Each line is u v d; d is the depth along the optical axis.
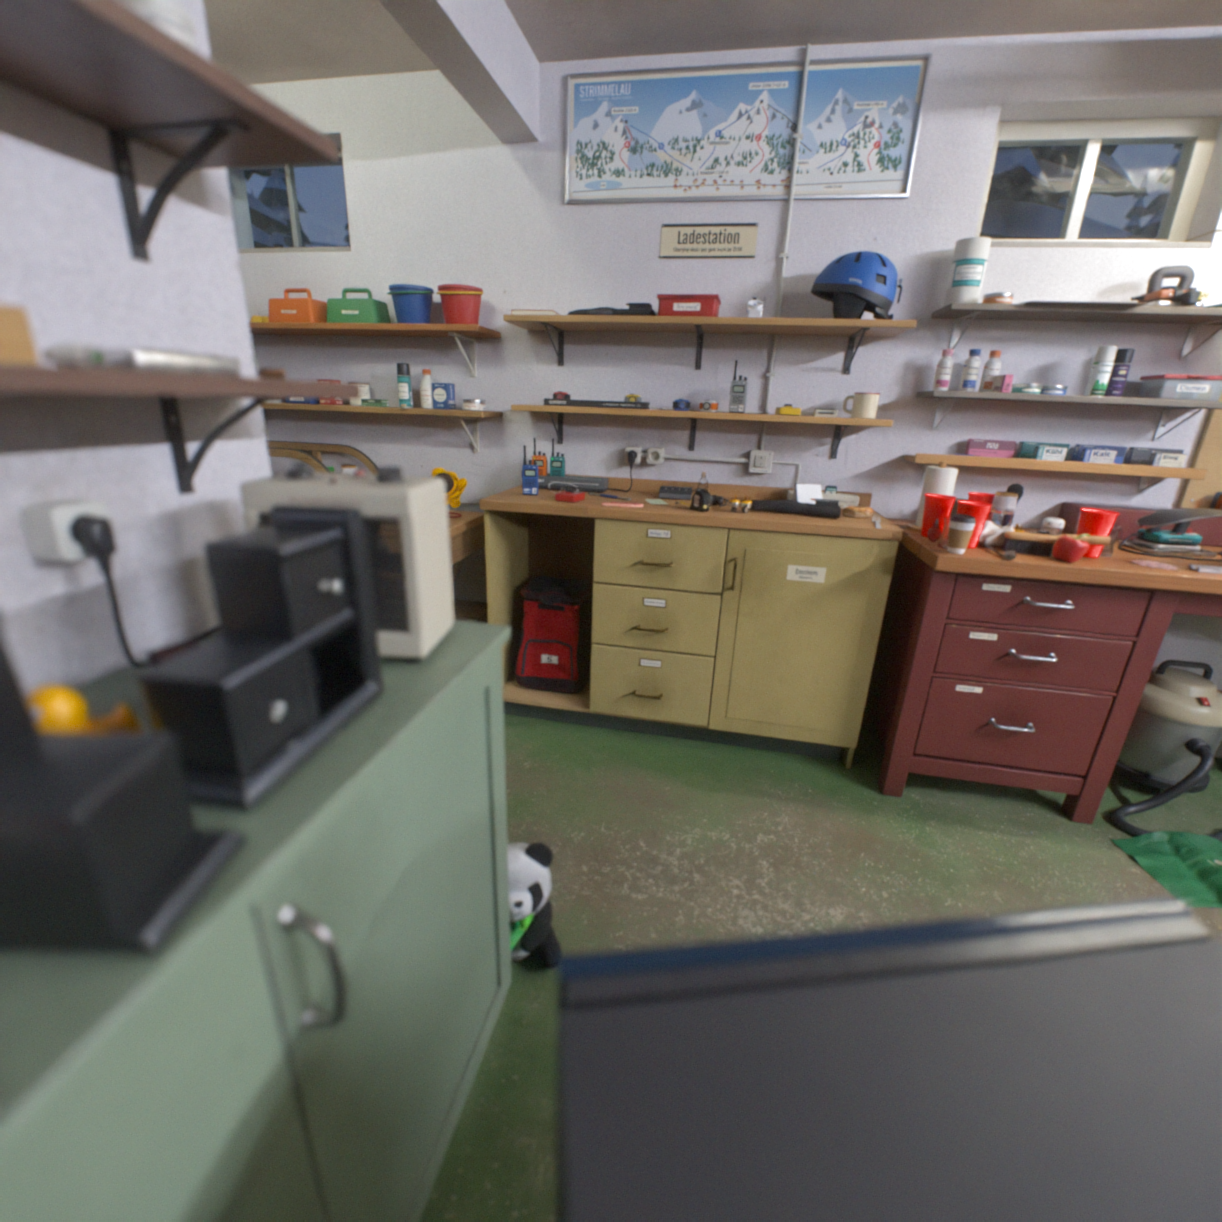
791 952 0.478
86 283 0.673
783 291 2.045
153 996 0.361
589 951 1.364
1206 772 1.811
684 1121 0.360
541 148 2.049
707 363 2.169
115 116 0.644
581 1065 0.389
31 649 0.656
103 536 0.655
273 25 1.806
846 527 1.807
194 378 0.587
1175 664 1.961
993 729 1.822
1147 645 1.652
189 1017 0.404
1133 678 1.688
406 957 0.744
